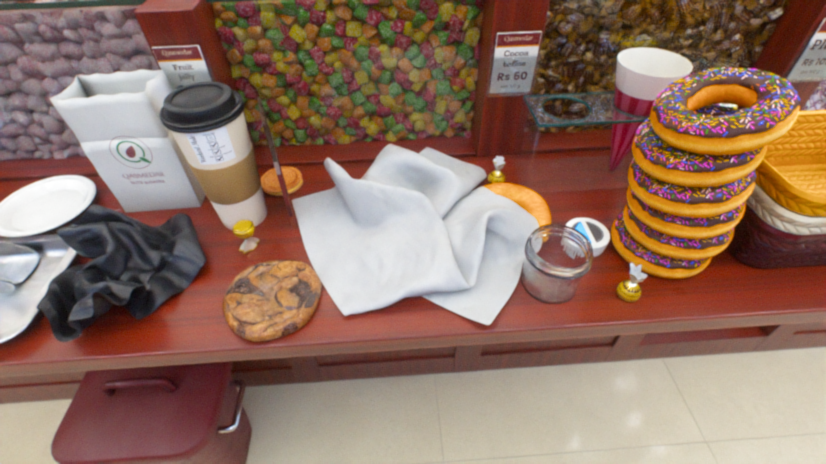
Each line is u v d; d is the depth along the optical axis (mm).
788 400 1066
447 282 442
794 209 403
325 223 540
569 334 439
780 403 1061
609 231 524
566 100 644
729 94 377
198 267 475
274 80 594
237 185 486
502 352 1084
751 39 604
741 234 468
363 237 512
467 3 542
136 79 503
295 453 998
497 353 1082
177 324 440
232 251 511
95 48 547
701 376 1114
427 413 1058
